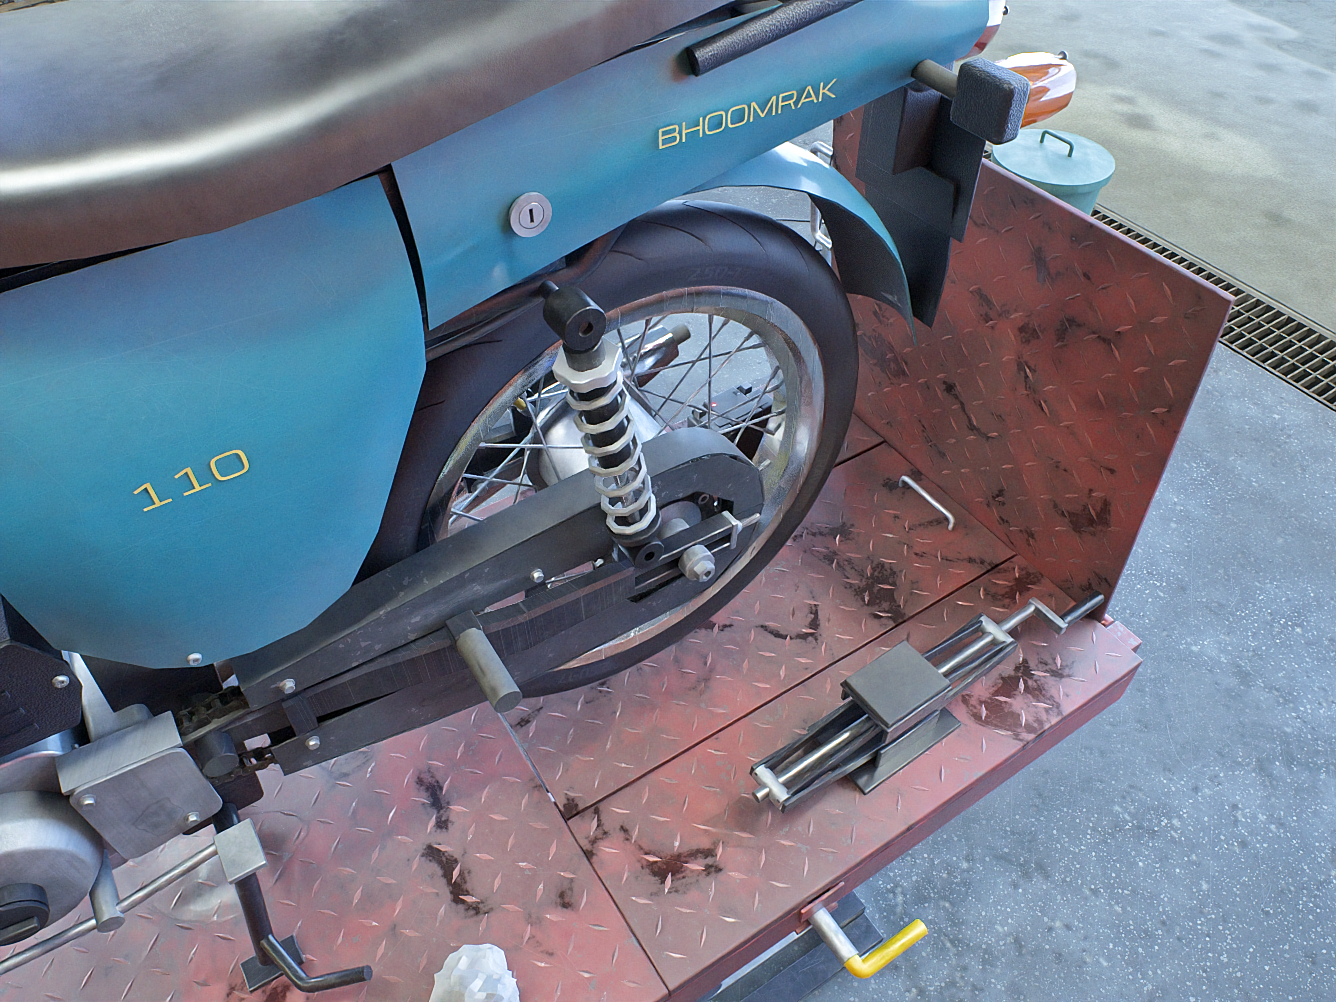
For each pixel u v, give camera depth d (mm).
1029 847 1725
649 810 1041
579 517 793
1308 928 1615
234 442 545
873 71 652
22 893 660
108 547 541
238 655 672
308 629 731
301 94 458
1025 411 1137
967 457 1287
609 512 760
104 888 727
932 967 1584
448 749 1093
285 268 514
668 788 1059
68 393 483
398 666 771
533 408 818
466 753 1090
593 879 989
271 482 576
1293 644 2024
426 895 977
